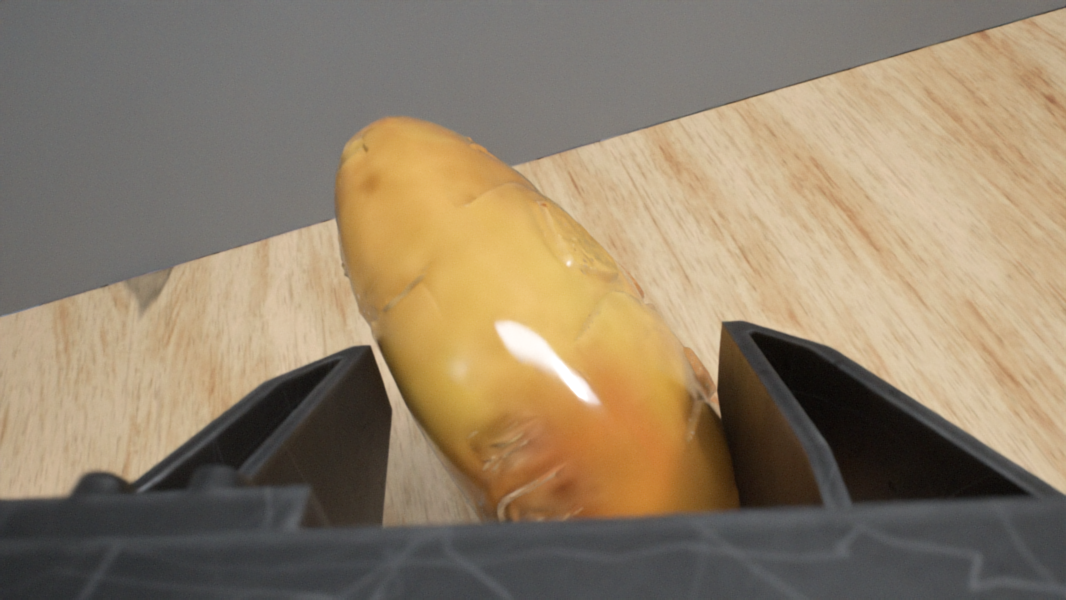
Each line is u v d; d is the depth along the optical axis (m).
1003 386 0.242
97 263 0.315
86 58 0.247
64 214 0.292
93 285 0.324
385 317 0.095
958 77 0.339
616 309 0.096
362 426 0.098
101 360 0.300
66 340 0.309
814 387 0.089
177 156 0.286
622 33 0.300
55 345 0.308
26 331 0.316
